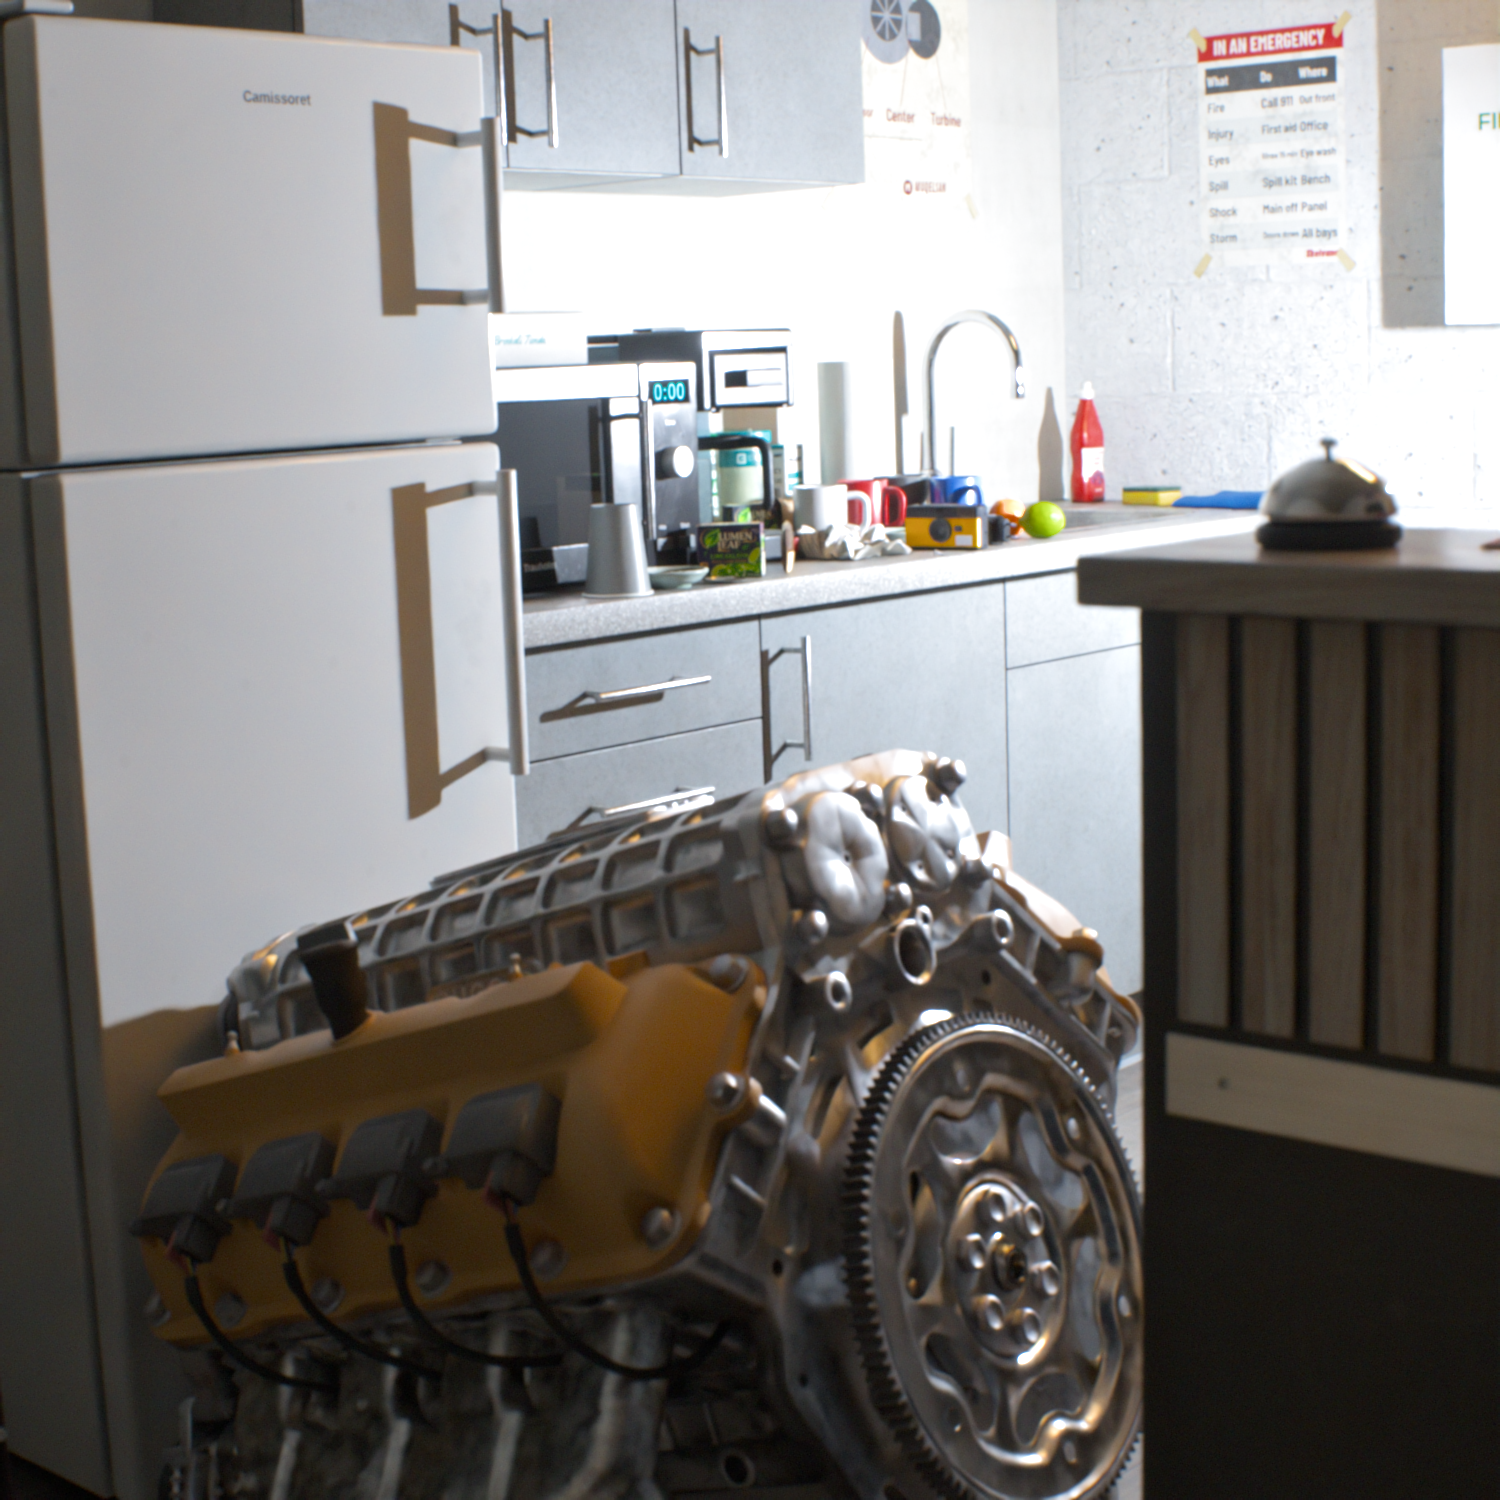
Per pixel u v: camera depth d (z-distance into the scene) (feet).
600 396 10.610
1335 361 14.637
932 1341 6.804
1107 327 15.664
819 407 13.350
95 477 8.040
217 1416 7.480
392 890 9.117
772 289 13.784
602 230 12.778
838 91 12.433
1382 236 14.318
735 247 13.534
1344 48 14.301
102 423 8.037
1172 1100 4.948
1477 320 13.486
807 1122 6.742
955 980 7.327
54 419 7.908
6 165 7.925
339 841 8.914
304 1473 6.932
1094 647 12.964
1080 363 15.836
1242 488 15.180
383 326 8.877
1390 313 14.355
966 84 14.941
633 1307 6.399
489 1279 6.538
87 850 8.128
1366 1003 4.637
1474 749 4.400
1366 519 4.695
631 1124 6.238
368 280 8.809
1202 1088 4.897
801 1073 6.602
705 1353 6.475
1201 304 15.188
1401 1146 4.616
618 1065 6.313
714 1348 6.509
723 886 6.776
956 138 14.904
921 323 14.792
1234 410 15.140
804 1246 6.548
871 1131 6.623
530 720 10.011
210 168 8.266
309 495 8.692
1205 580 4.522
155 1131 8.408
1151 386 15.510
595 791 10.316
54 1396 8.729
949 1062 6.971
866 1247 6.473
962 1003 7.327
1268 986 4.753
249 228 8.406
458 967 7.498
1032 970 7.536
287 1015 7.993
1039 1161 7.426
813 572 11.160
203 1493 7.445
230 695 8.507
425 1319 6.440
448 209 9.058
